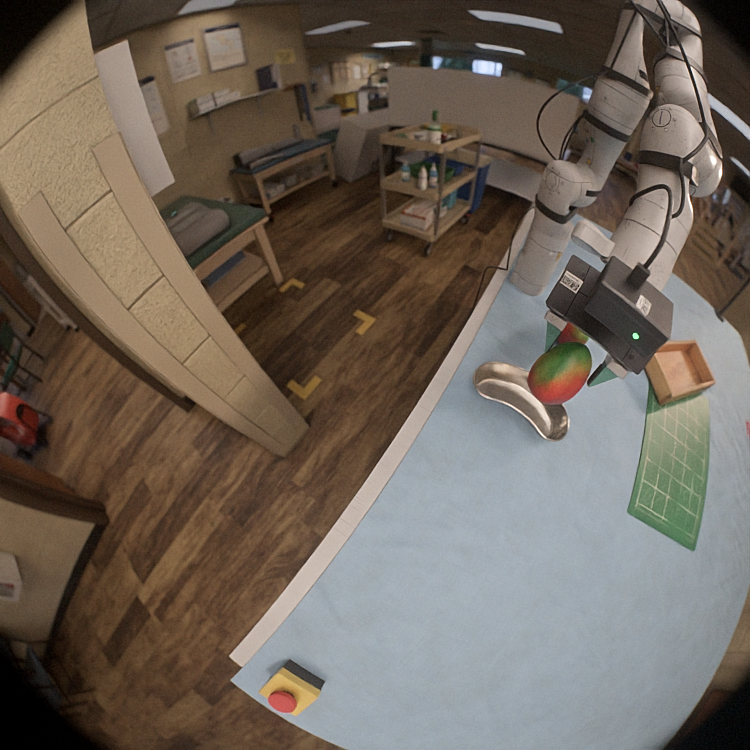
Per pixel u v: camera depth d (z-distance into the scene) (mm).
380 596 305
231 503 1095
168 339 470
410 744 132
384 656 249
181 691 421
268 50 1320
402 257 1956
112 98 152
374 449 1242
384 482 401
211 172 1918
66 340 1783
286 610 289
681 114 62
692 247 2526
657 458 366
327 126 2824
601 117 212
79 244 217
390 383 1419
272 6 858
